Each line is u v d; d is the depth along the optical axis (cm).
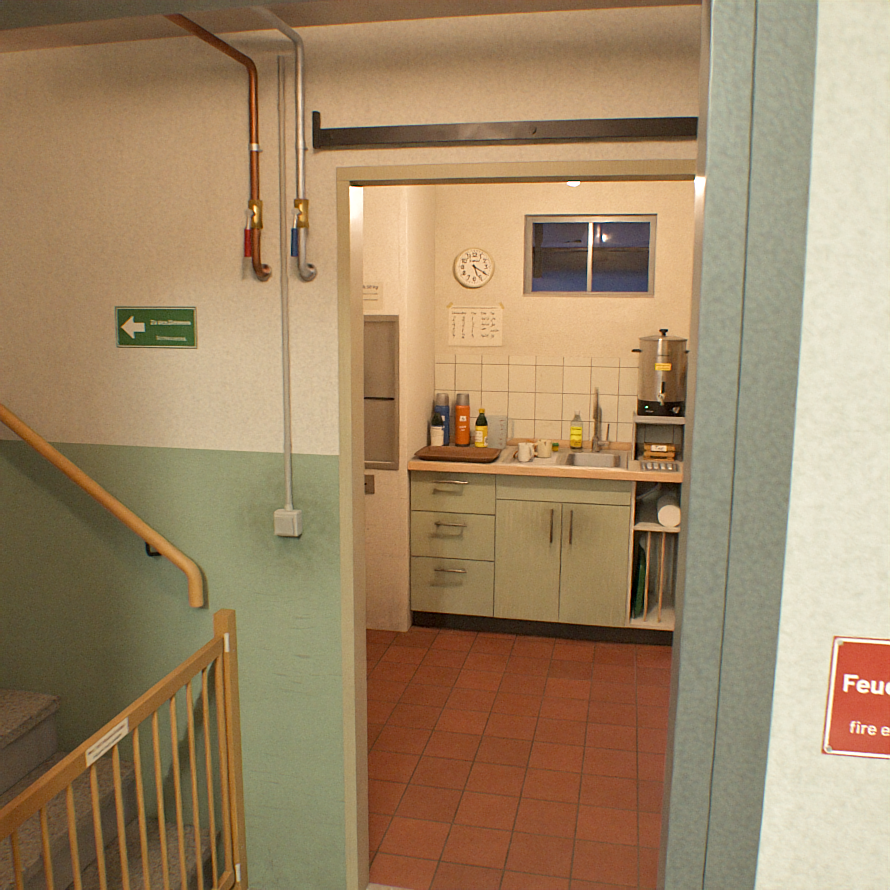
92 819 227.3
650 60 189.0
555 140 195.9
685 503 76.1
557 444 459.5
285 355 215.2
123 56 214.4
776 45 64.9
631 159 193.1
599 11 189.6
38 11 83.5
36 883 204.3
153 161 217.0
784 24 64.6
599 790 297.2
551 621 429.3
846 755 72.2
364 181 207.8
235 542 228.5
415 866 255.7
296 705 232.3
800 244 66.8
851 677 71.2
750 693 73.0
